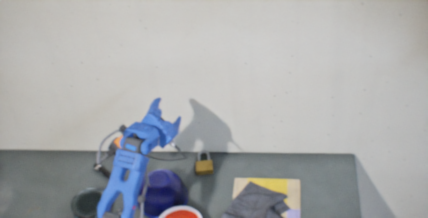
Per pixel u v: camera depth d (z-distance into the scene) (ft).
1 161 4.734
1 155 4.790
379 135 4.304
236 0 3.618
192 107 4.301
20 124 4.627
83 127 4.575
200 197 4.251
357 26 3.658
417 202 4.798
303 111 4.214
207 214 4.124
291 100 4.152
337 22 3.653
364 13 3.586
